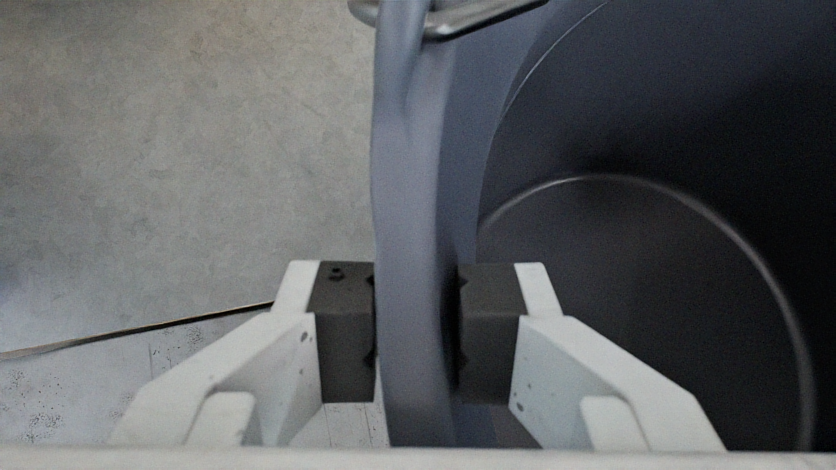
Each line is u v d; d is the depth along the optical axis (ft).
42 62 1.409
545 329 0.250
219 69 1.473
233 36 1.491
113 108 1.419
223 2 1.500
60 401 1.740
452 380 0.279
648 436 0.193
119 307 1.356
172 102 1.443
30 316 1.324
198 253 1.400
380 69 0.273
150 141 1.421
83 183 1.383
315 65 1.513
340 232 1.460
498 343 0.270
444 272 0.300
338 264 0.300
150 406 0.202
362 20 0.301
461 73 0.333
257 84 1.482
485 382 0.282
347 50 1.532
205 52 1.474
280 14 1.519
